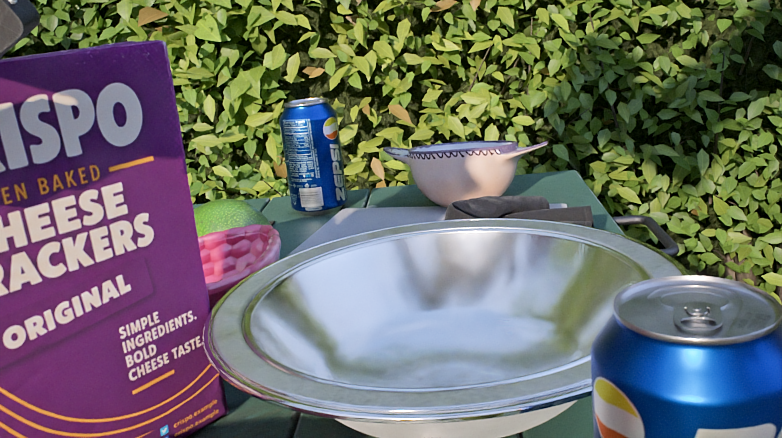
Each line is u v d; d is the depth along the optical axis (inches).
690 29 47.11
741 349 8.46
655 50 50.86
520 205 26.59
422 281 19.78
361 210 32.52
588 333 16.88
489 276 19.52
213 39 44.66
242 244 24.26
